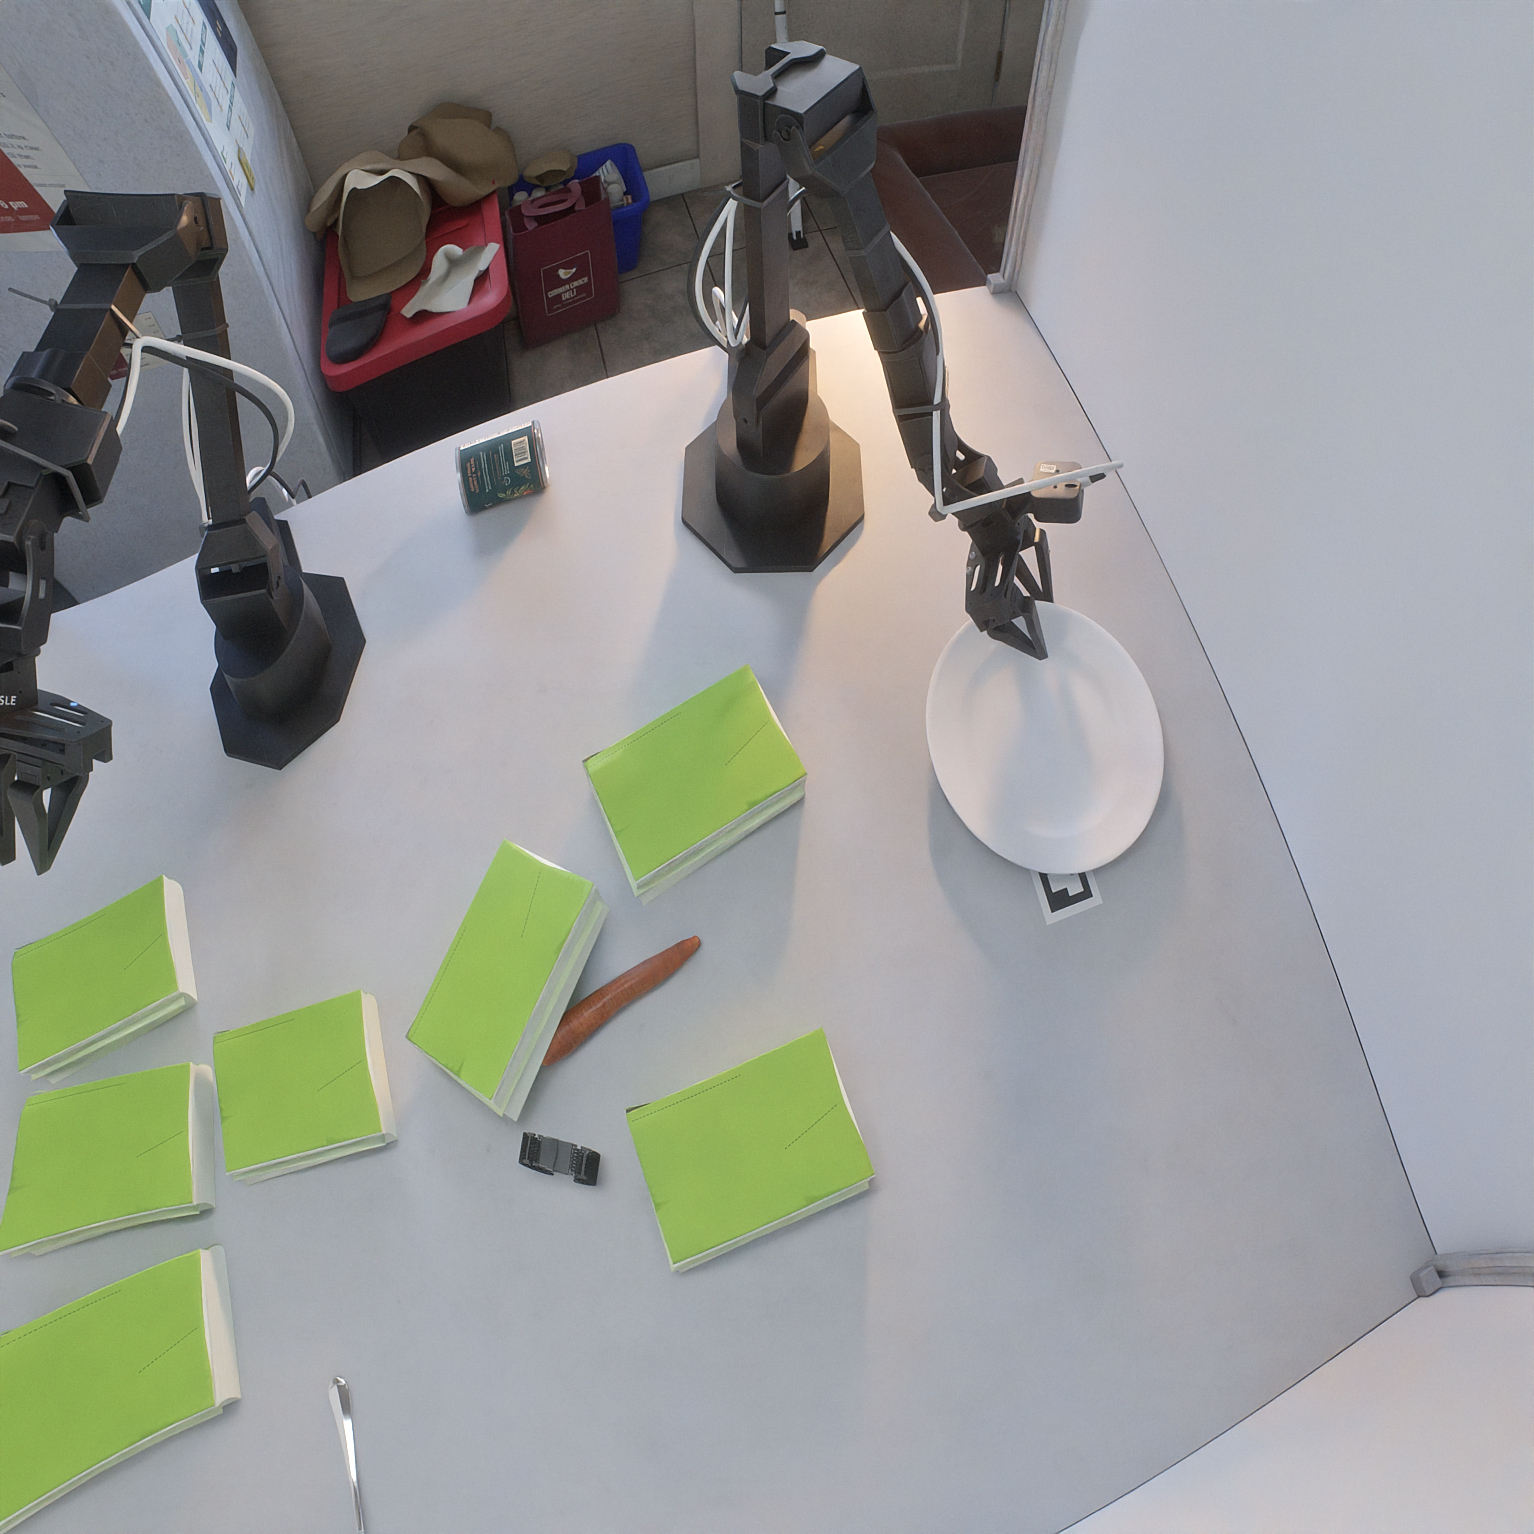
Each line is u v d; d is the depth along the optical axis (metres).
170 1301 0.681
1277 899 0.903
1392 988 0.784
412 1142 0.792
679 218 2.588
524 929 0.813
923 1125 0.819
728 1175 0.759
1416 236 0.571
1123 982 0.870
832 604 1.014
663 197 2.630
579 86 2.247
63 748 0.562
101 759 0.581
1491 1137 0.678
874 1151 0.809
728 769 0.894
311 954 0.852
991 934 0.885
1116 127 0.882
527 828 0.911
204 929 0.854
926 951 0.878
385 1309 0.733
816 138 0.675
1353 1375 0.662
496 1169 0.789
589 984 0.856
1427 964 0.729
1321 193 0.643
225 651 0.884
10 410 0.547
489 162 2.068
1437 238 0.556
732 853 0.908
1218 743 0.968
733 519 1.041
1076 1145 0.813
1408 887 0.741
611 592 1.014
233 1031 0.775
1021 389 1.147
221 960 0.843
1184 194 0.813
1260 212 0.718
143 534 1.827
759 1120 0.776
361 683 0.967
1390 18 0.553
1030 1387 0.732
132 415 1.617
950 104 2.693
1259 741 0.943
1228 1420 0.714
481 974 0.802
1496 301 0.529
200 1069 0.777
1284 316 0.732
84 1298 0.679
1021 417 1.129
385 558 1.030
